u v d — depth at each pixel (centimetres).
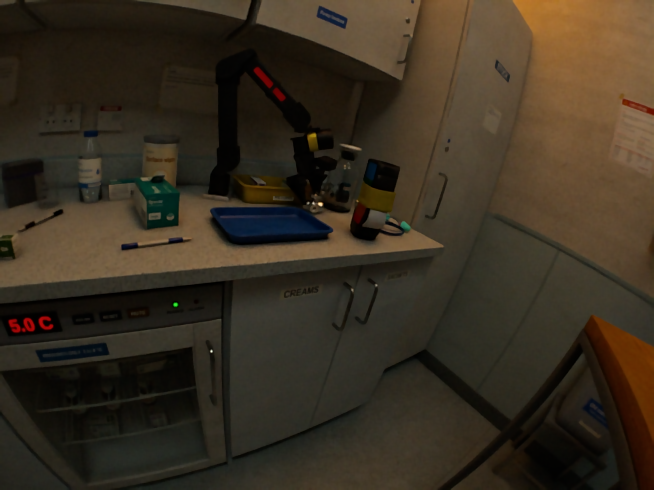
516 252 117.7
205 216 64.9
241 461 90.4
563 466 88.9
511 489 88.5
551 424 78.9
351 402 110.5
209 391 61.9
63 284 30.8
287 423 90.1
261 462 92.2
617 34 55.6
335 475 93.2
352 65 82.1
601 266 84.5
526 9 85.9
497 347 127.2
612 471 67.2
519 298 117.5
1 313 26.7
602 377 29.1
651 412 16.9
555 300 102.7
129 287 37.8
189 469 73.3
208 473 81.7
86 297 36.6
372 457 103.5
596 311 86.7
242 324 58.1
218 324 54.7
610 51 61.7
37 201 50.8
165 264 42.1
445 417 129.1
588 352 36.7
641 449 14.2
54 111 52.3
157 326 46.7
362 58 75.4
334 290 69.6
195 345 53.7
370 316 84.9
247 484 82.2
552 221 102.0
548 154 99.0
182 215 62.5
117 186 61.5
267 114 94.8
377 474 96.0
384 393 139.6
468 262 139.7
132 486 65.8
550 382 46.4
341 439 109.8
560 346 100.1
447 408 135.1
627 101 63.3
